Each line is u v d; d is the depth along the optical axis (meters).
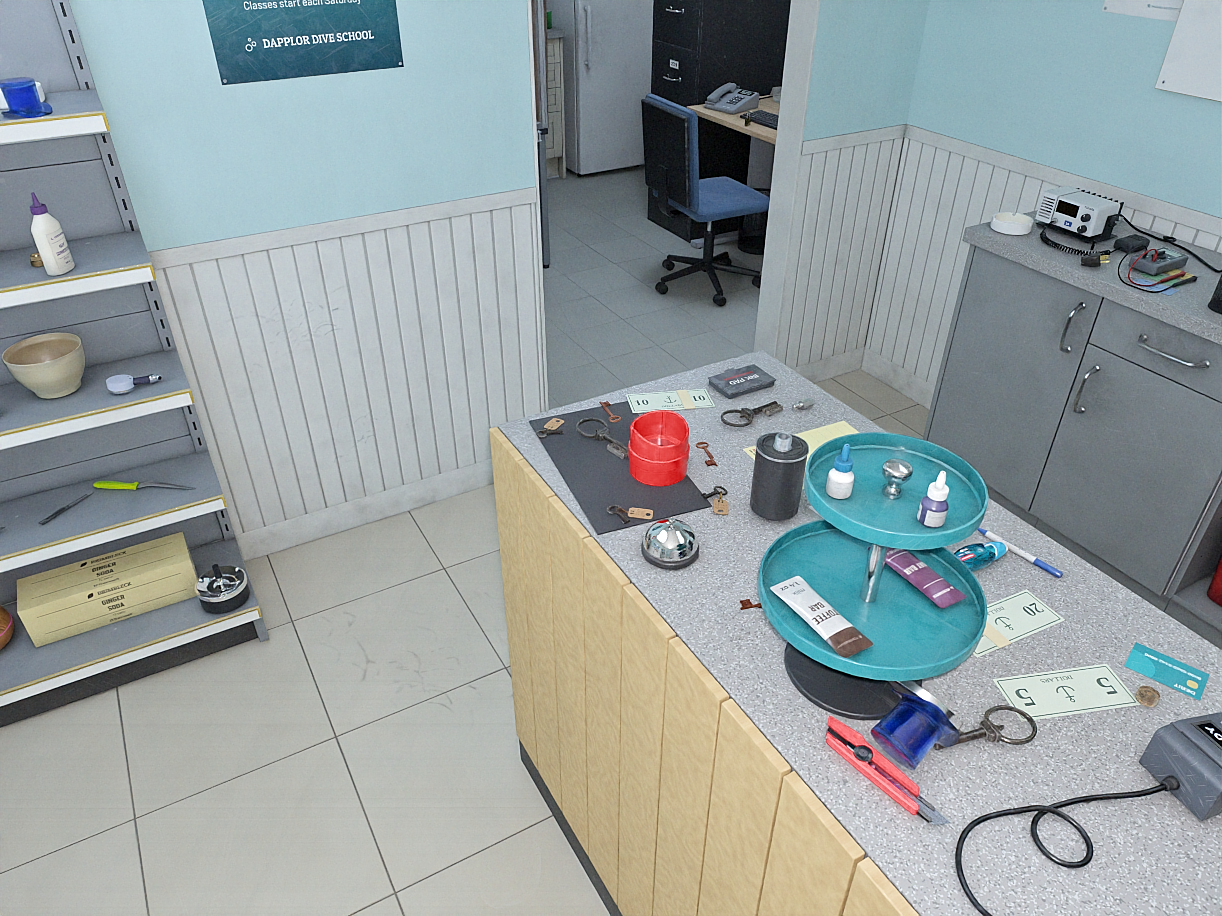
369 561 2.717
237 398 2.448
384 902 1.834
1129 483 2.355
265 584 2.631
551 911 1.819
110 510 2.193
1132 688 1.085
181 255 2.185
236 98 2.078
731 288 4.421
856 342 3.640
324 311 2.446
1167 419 2.214
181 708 2.251
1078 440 2.453
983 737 1.017
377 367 2.614
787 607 1.032
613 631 1.319
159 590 2.323
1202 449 2.159
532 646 1.730
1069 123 2.642
